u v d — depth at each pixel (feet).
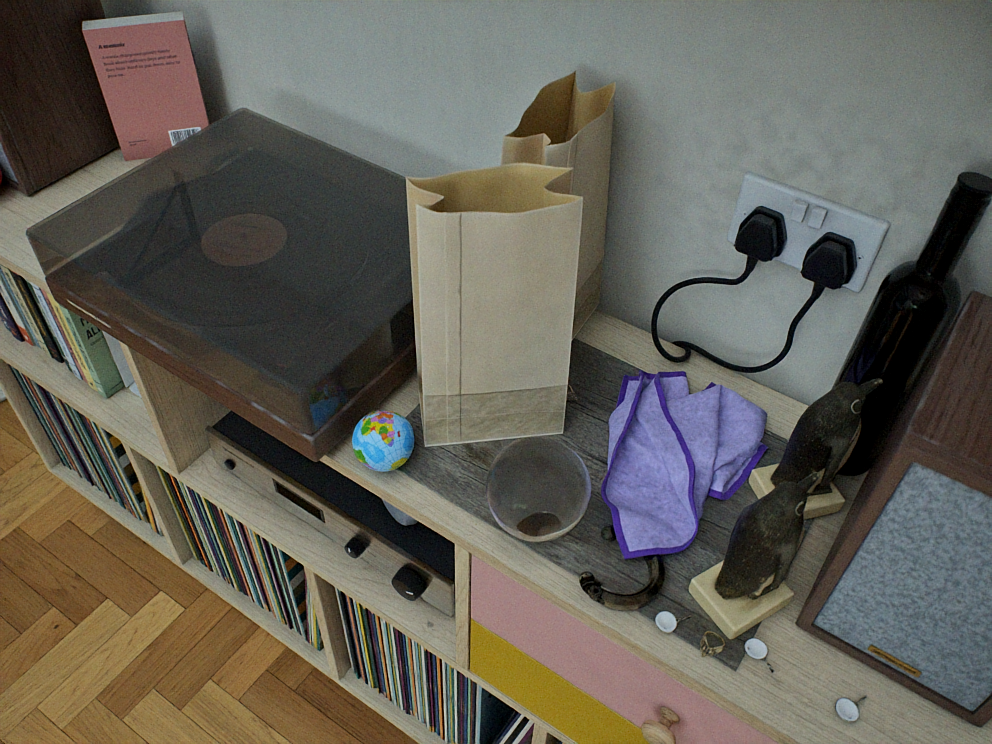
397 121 3.663
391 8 3.309
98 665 5.180
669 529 2.790
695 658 2.532
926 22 2.288
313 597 4.042
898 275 2.534
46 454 5.470
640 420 3.018
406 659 4.047
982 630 2.180
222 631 5.347
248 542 4.389
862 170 2.630
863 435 2.824
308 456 2.901
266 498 4.015
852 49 2.436
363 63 3.572
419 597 3.689
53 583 5.543
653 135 2.980
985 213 2.497
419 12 3.243
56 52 3.771
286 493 3.797
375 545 3.582
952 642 2.267
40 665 5.172
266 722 4.975
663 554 2.756
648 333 3.461
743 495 2.920
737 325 3.272
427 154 3.679
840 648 2.536
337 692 5.104
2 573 5.582
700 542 2.790
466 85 3.326
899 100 2.446
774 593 2.597
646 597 2.602
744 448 2.943
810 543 2.810
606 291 3.560
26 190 3.936
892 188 2.610
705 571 2.648
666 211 3.142
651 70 2.835
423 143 3.653
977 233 2.545
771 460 3.025
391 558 3.567
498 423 2.999
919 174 2.539
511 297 2.585
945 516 2.028
